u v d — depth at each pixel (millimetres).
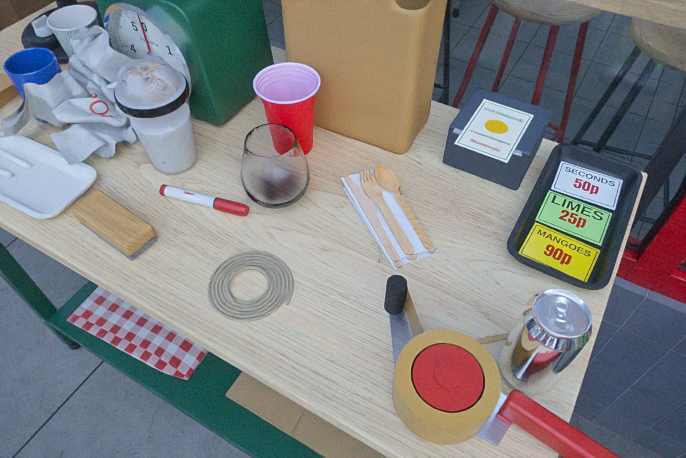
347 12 677
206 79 784
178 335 1339
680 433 1242
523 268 683
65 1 971
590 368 1248
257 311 641
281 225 731
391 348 613
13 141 828
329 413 567
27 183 780
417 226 714
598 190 761
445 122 867
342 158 814
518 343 529
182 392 1253
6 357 1528
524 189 771
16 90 909
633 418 1298
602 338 1152
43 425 1405
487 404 517
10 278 1228
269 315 642
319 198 762
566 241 703
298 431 1187
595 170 789
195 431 1393
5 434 1390
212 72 788
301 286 668
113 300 1405
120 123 830
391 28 664
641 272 995
